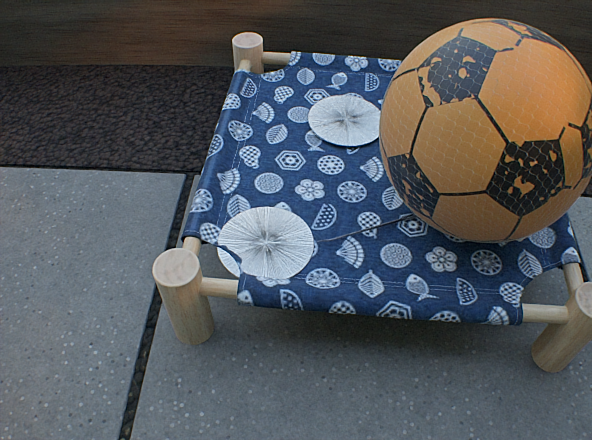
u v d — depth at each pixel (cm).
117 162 73.2
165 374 52.8
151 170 72.7
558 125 38.6
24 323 55.9
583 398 51.3
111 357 53.7
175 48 87.0
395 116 45.2
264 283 48.9
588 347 55.3
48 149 75.0
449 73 40.9
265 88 70.9
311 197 58.2
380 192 59.2
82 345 54.5
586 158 40.8
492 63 39.4
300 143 64.1
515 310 47.3
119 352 54.2
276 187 58.9
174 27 83.8
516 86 38.6
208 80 86.7
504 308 47.4
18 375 51.7
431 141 41.9
